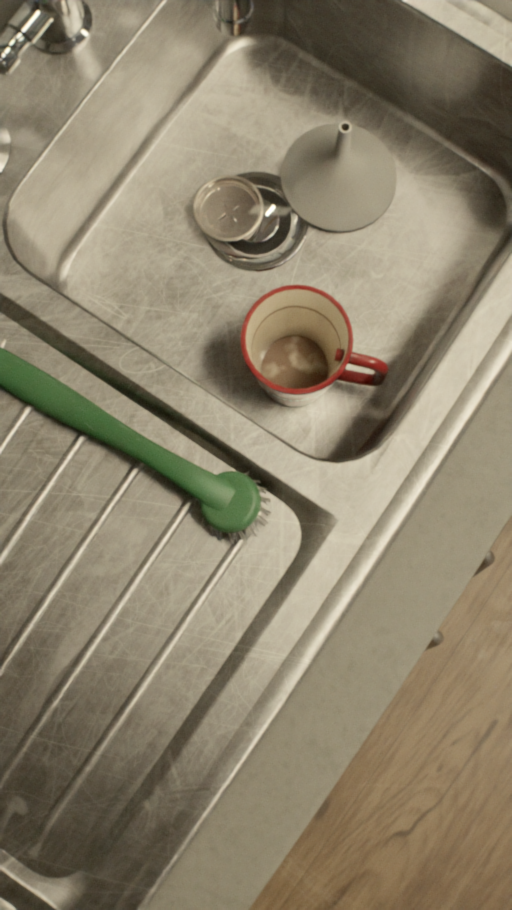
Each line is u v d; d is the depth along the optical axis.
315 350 1.188
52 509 1.014
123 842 0.965
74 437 1.023
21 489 1.016
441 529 1.005
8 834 0.972
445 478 1.012
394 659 0.989
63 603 1.002
